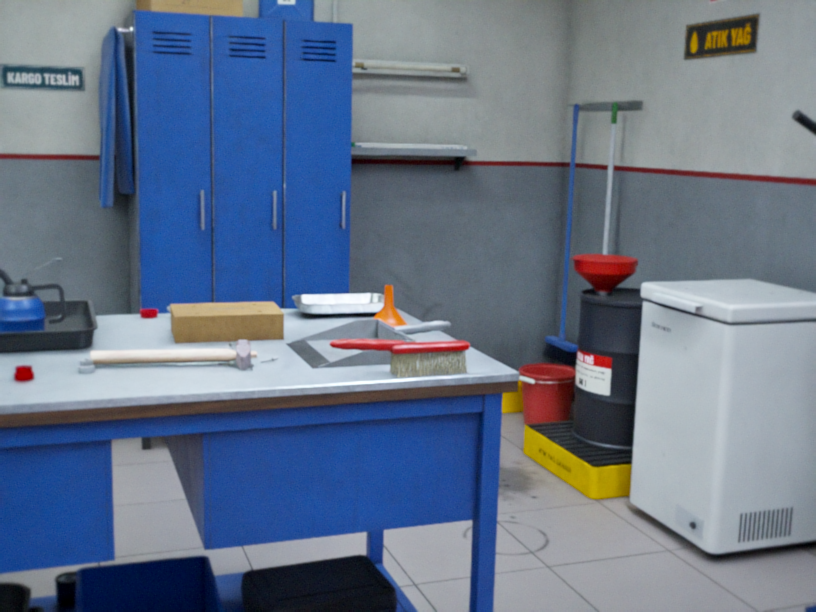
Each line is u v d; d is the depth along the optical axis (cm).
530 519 351.9
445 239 498.6
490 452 197.6
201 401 175.6
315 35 409.5
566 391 456.8
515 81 496.5
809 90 345.2
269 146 411.0
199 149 401.9
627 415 385.5
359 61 466.2
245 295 418.5
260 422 181.3
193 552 317.7
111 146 390.4
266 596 232.9
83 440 171.3
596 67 479.4
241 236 413.6
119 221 445.1
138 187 396.1
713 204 397.8
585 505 366.6
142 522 341.0
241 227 413.0
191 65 395.3
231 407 177.6
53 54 424.3
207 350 194.9
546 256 519.1
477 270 507.4
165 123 395.8
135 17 385.3
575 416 403.9
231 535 184.8
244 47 400.9
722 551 316.3
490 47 489.0
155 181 398.4
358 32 466.1
